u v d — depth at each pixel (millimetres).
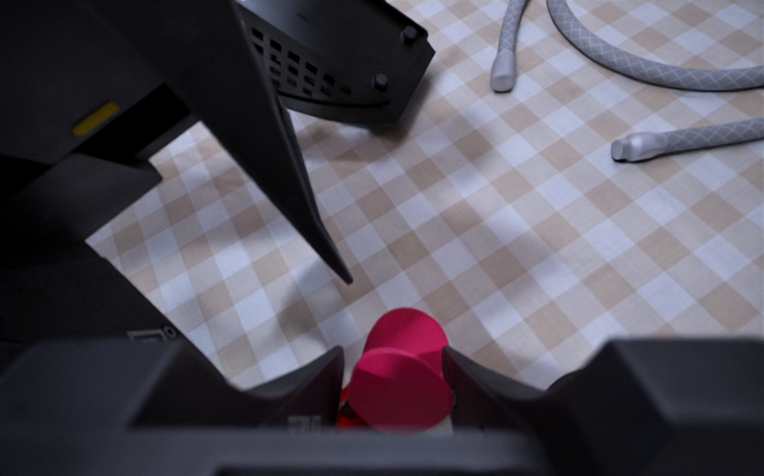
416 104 307
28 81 67
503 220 253
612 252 234
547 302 227
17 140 76
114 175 114
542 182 261
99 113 85
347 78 255
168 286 268
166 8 56
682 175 249
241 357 239
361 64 263
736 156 249
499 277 237
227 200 293
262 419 66
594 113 279
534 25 326
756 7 300
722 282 218
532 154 272
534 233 246
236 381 233
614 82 289
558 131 277
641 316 216
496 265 241
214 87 72
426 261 249
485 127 288
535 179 263
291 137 142
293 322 244
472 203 262
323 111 302
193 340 248
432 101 306
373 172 285
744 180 241
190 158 317
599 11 322
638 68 277
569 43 312
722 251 225
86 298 115
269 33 250
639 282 224
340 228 268
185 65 65
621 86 286
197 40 63
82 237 135
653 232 236
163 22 57
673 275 223
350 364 228
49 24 60
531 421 63
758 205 233
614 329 215
